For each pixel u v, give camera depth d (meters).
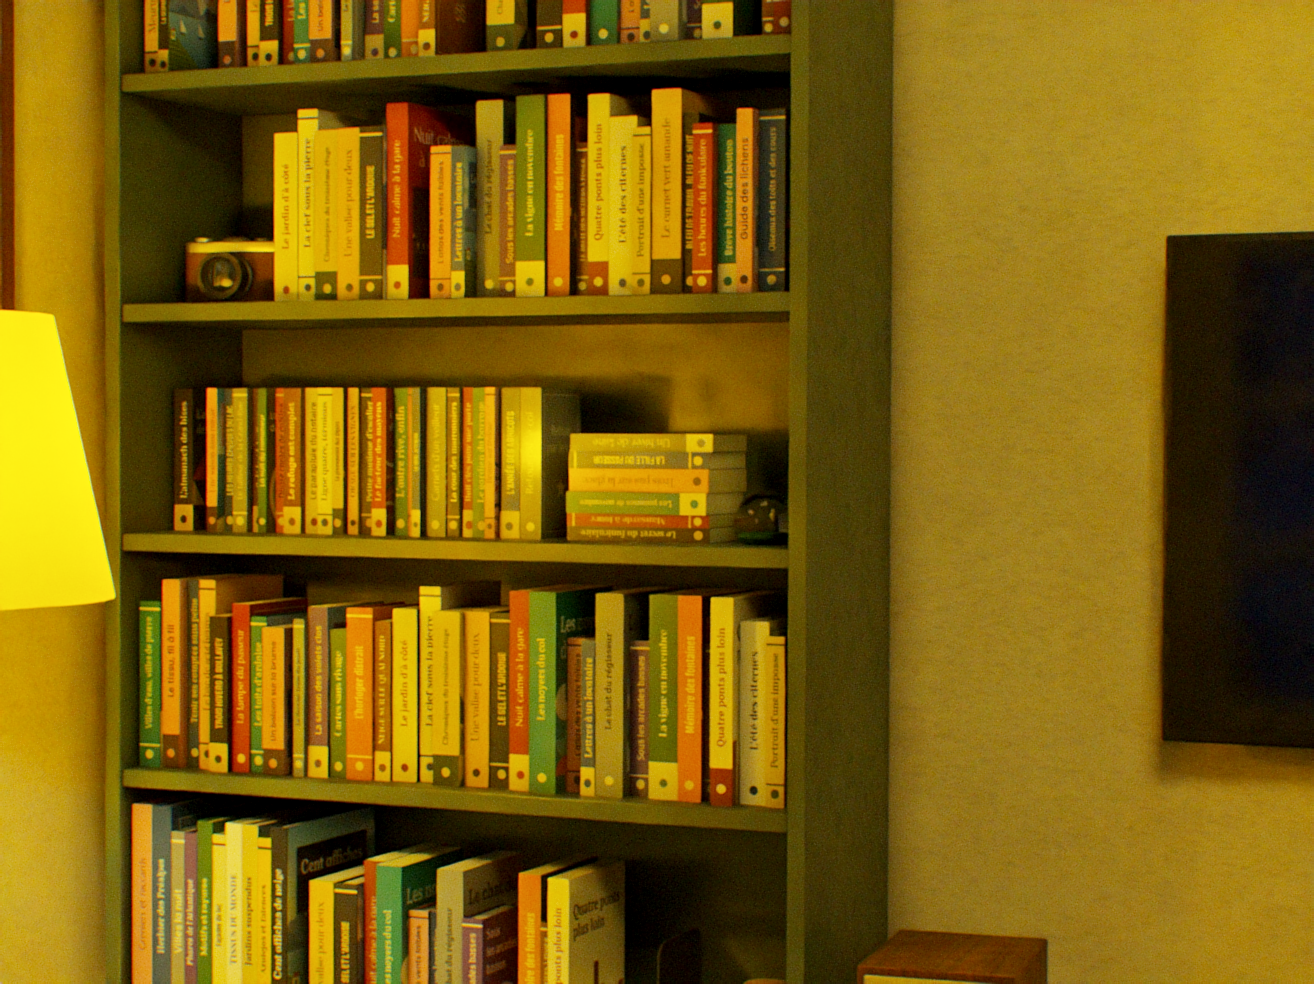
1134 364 2.984
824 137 2.863
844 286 2.929
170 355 3.288
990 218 3.049
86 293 3.229
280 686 3.147
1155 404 2.975
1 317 2.486
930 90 3.075
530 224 3.000
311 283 3.140
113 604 3.202
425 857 3.149
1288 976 2.928
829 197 2.880
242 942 3.158
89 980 3.255
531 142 2.997
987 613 3.061
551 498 3.093
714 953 3.182
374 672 3.110
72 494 2.530
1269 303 2.843
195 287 3.265
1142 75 2.973
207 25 3.275
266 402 3.206
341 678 3.125
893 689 3.110
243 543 3.129
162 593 3.280
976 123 3.053
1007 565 3.050
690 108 2.953
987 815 3.067
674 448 2.990
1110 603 3.001
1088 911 3.020
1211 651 2.877
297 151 3.144
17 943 3.124
